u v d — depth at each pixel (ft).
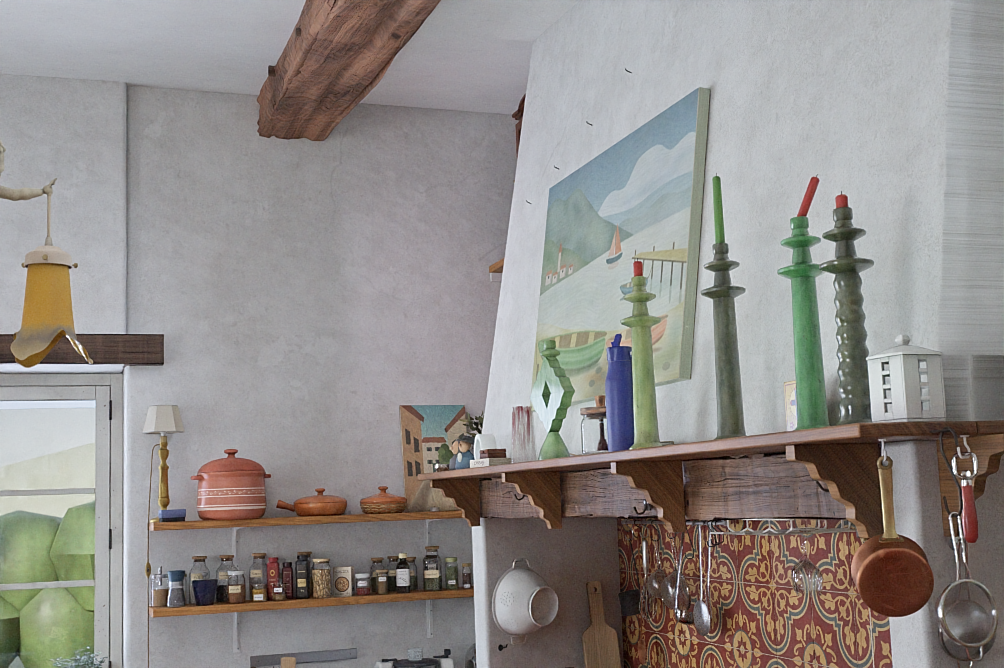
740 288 8.367
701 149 10.031
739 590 12.693
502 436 13.876
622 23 12.230
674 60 10.917
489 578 14.127
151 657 16.139
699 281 9.840
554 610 14.129
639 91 11.569
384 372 17.733
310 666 16.835
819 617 11.342
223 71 16.266
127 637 16.085
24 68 16.053
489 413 14.442
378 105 18.226
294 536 16.986
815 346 7.486
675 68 10.872
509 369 13.985
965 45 7.273
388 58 13.821
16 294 16.009
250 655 16.578
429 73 16.433
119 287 16.417
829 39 8.511
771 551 12.124
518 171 14.732
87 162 16.499
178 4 13.426
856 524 7.137
